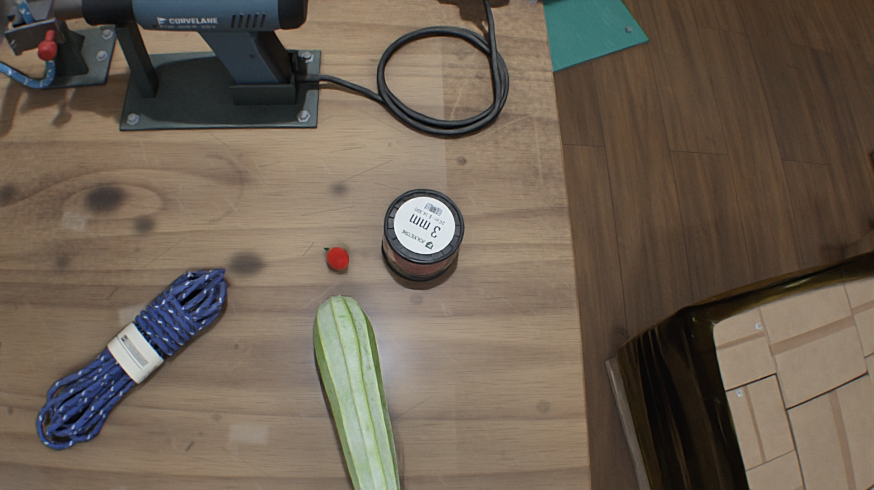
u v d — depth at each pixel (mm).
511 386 672
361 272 693
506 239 721
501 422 660
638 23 1973
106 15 558
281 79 702
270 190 710
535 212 734
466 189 734
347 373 589
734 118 1903
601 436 1568
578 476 650
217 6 554
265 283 679
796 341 1198
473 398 665
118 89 731
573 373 683
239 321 664
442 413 657
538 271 713
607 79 1889
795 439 1137
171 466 611
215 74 742
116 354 607
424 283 696
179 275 671
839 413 1161
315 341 629
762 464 1118
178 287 630
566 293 709
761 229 1793
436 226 656
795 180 1862
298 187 715
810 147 1911
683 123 1872
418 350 674
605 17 1948
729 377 1163
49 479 589
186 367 643
